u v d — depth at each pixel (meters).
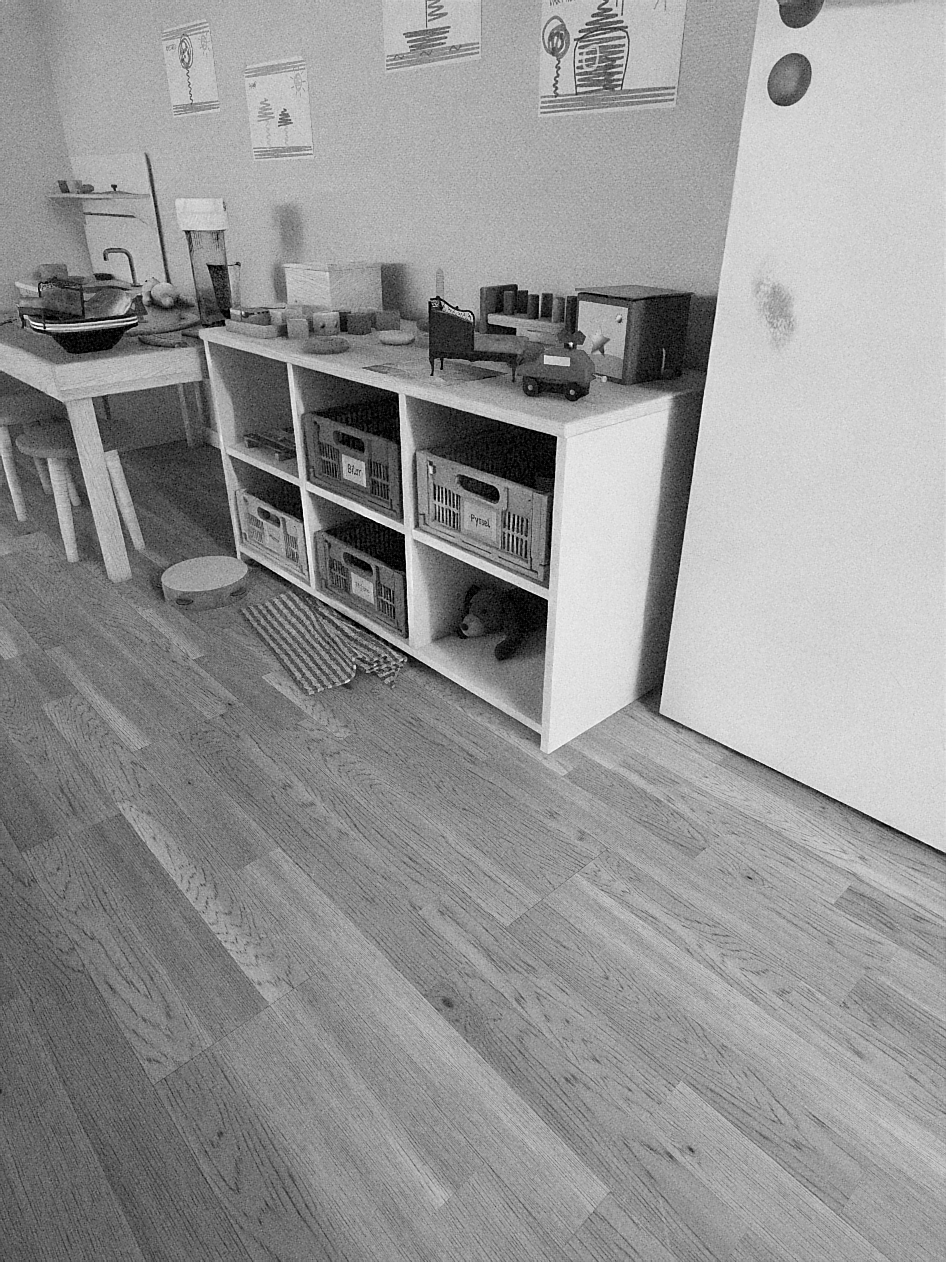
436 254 1.754
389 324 1.723
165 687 1.513
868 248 0.933
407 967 0.971
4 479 2.497
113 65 2.554
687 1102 0.828
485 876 1.099
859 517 1.047
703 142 1.240
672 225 1.323
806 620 1.151
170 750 1.344
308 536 1.705
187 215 1.952
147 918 1.037
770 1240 0.720
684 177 1.281
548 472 1.475
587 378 1.132
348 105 1.806
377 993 0.940
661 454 1.241
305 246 2.105
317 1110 0.821
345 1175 0.767
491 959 0.981
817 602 1.130
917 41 0.835
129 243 2.854
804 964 0.974
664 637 1.463
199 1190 0.756
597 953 0.988
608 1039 0.889
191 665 1.582
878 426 0.992
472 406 1.179
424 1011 0.919
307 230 2.075
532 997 0.935
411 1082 0.847
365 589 1.627
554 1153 0.784
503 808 1.218
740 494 1.158
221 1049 0.879
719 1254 0.710
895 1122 0.810
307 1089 0.840
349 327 1.679
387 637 1.598
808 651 1.166
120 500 2.014
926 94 0.845
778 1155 0.783
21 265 3.067
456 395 1.200
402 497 1.426
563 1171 0.770
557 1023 0.906
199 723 1.412
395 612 1.555
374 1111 0.820
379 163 1.793
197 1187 0.758
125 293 1.844
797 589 1.145
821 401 1.031
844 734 1.170
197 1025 0.904
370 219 1.878
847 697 1.146
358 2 1.681
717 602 1.250
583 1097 0.833
